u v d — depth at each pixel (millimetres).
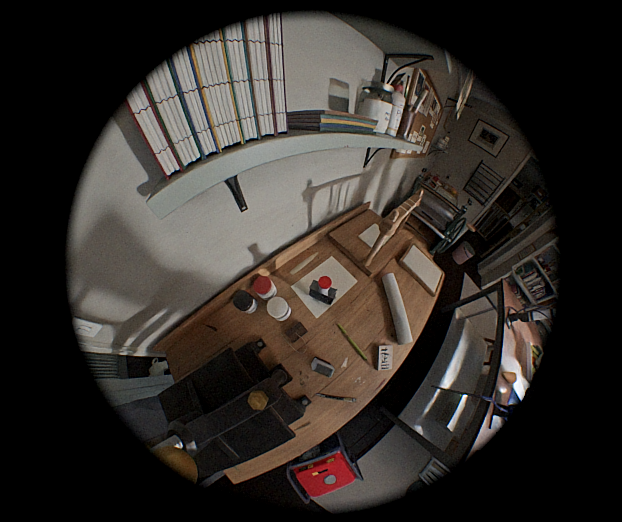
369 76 161
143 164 84
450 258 1649
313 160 328
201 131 60
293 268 523
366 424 662
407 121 233
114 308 121
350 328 406
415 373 879
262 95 65
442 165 1296
